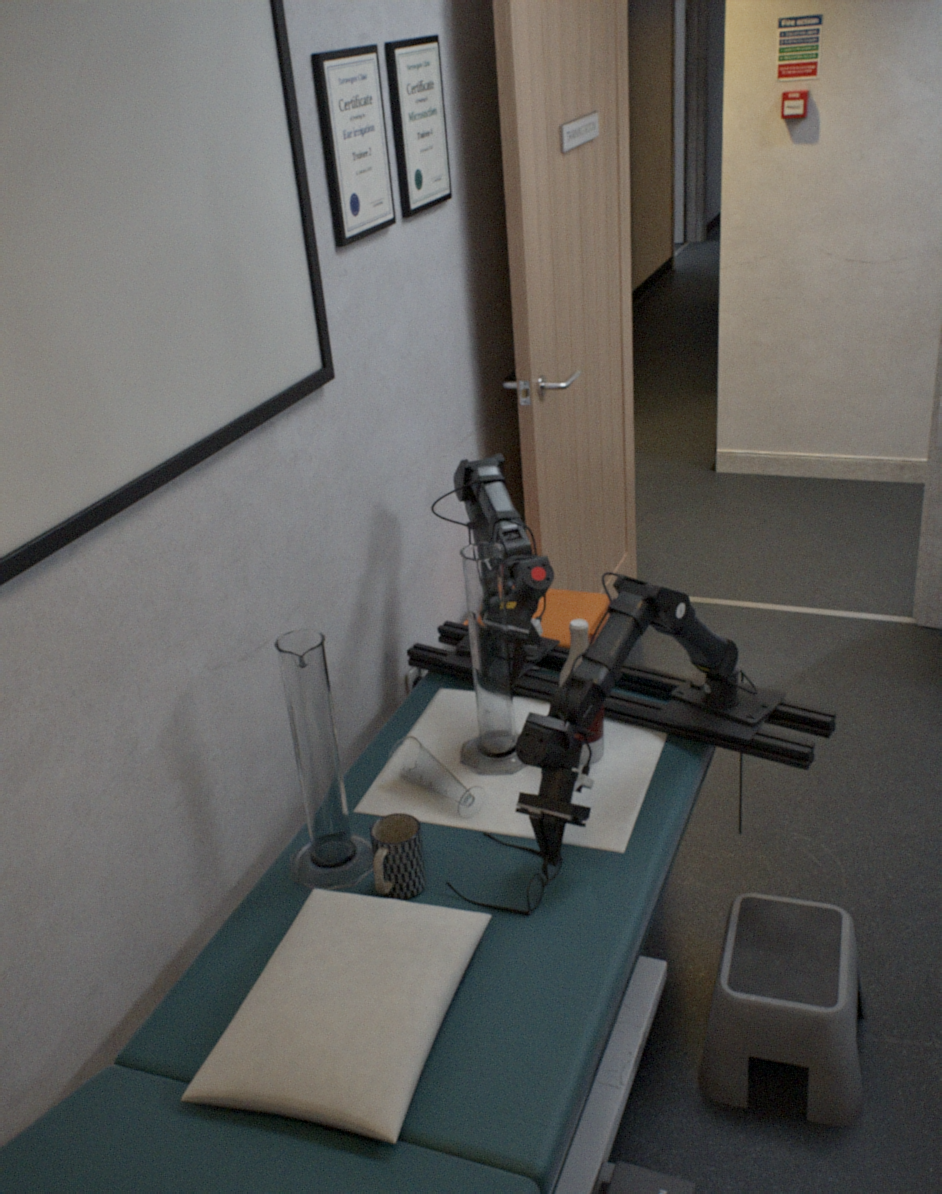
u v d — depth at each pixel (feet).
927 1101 7.401
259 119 6.571
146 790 6.278
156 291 5.884
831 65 14.258
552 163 9.624
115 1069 5.671
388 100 8.038
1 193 4.933
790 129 14.692
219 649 6.771
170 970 6.652
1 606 5.205
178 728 6.483
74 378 5.409
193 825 6.709
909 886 9.065
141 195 5.723
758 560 14.208
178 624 6.389
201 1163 5.026
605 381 11.625
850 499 15.616
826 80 14.340
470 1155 5.150
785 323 15.683
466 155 9.299
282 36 6.664
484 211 9.733
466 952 5.958
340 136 7.385
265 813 7.420
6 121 4.929
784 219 15.147
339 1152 5.118
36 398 5.205
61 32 5.171
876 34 13.973
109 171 5.507
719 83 31.294
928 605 12.391
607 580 12.403
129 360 5.743
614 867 6.679
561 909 6.410
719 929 8.789
